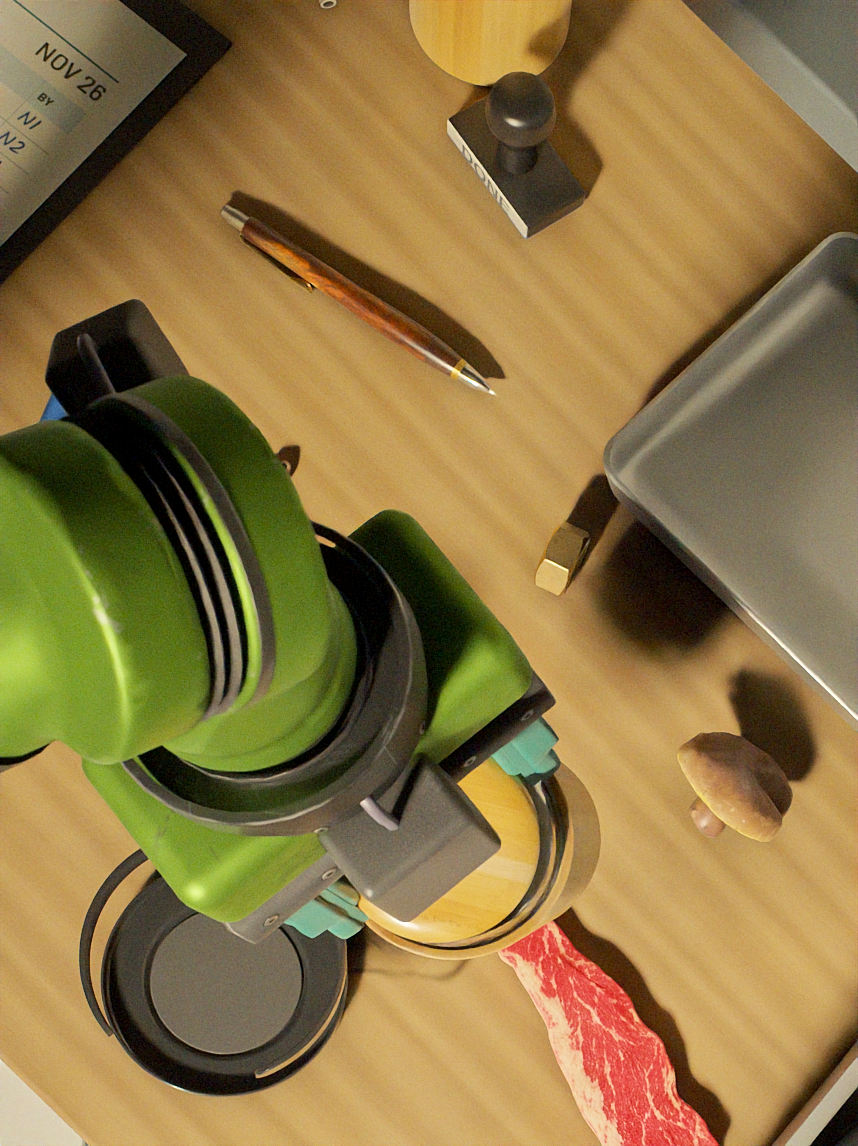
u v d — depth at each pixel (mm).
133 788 526
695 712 995
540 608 991
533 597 992
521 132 959
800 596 1009
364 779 496
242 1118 935
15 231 977
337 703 486
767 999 980
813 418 1023
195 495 411
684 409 1011
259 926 559
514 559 993
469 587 533
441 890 556
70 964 934
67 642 415
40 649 421
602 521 1002
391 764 503
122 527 402
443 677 525
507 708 554
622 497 986
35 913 935
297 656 432
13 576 417
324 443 987
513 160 996
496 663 527
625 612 997
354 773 494
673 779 989
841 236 1011
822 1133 971
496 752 606
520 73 959
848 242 1015
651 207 1030
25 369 971
